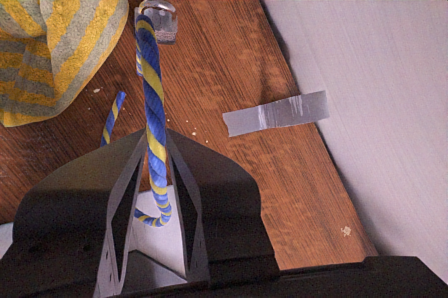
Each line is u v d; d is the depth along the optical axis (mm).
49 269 59
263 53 396
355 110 377
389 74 309
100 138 328
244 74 387
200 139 368
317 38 369
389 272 72
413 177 358
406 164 355
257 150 396
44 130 310
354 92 362
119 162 88
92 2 274
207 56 369
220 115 376
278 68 404
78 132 321
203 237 71
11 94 287
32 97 290
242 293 61
